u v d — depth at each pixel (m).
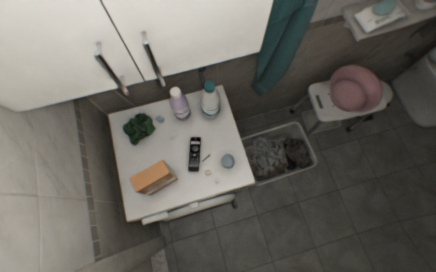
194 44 0.592
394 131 2.104
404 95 2.122
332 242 1.845
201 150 1.183
